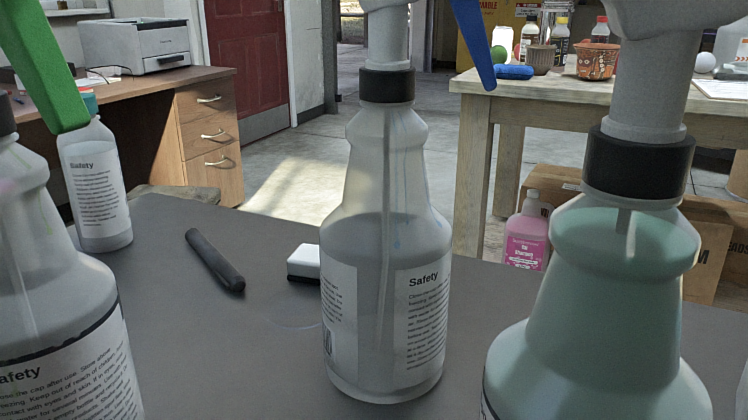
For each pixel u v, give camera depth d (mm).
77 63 2724
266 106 4236
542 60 1606
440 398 381
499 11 6684
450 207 3017
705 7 161
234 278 502
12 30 211
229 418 363
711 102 1328
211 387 390
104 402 292
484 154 1647
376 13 306
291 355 424
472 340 442
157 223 650
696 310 484
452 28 7442
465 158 1677
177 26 2629
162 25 2544
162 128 2523
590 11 6675
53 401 269
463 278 534
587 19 6720
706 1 160
